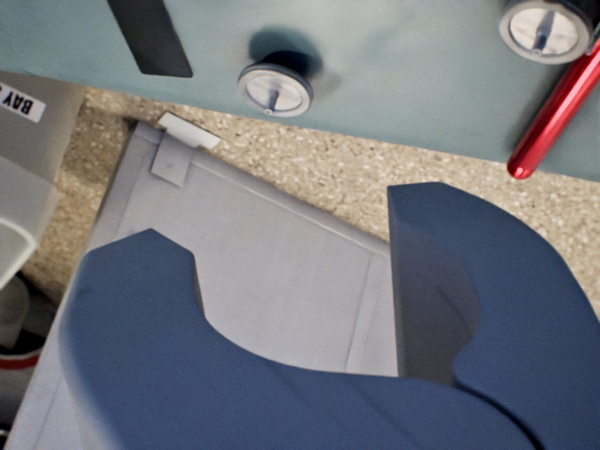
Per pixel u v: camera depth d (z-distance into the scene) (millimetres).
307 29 391
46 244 2580
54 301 2956
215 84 440
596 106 388
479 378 138
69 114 1677
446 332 182
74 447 1654
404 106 420
